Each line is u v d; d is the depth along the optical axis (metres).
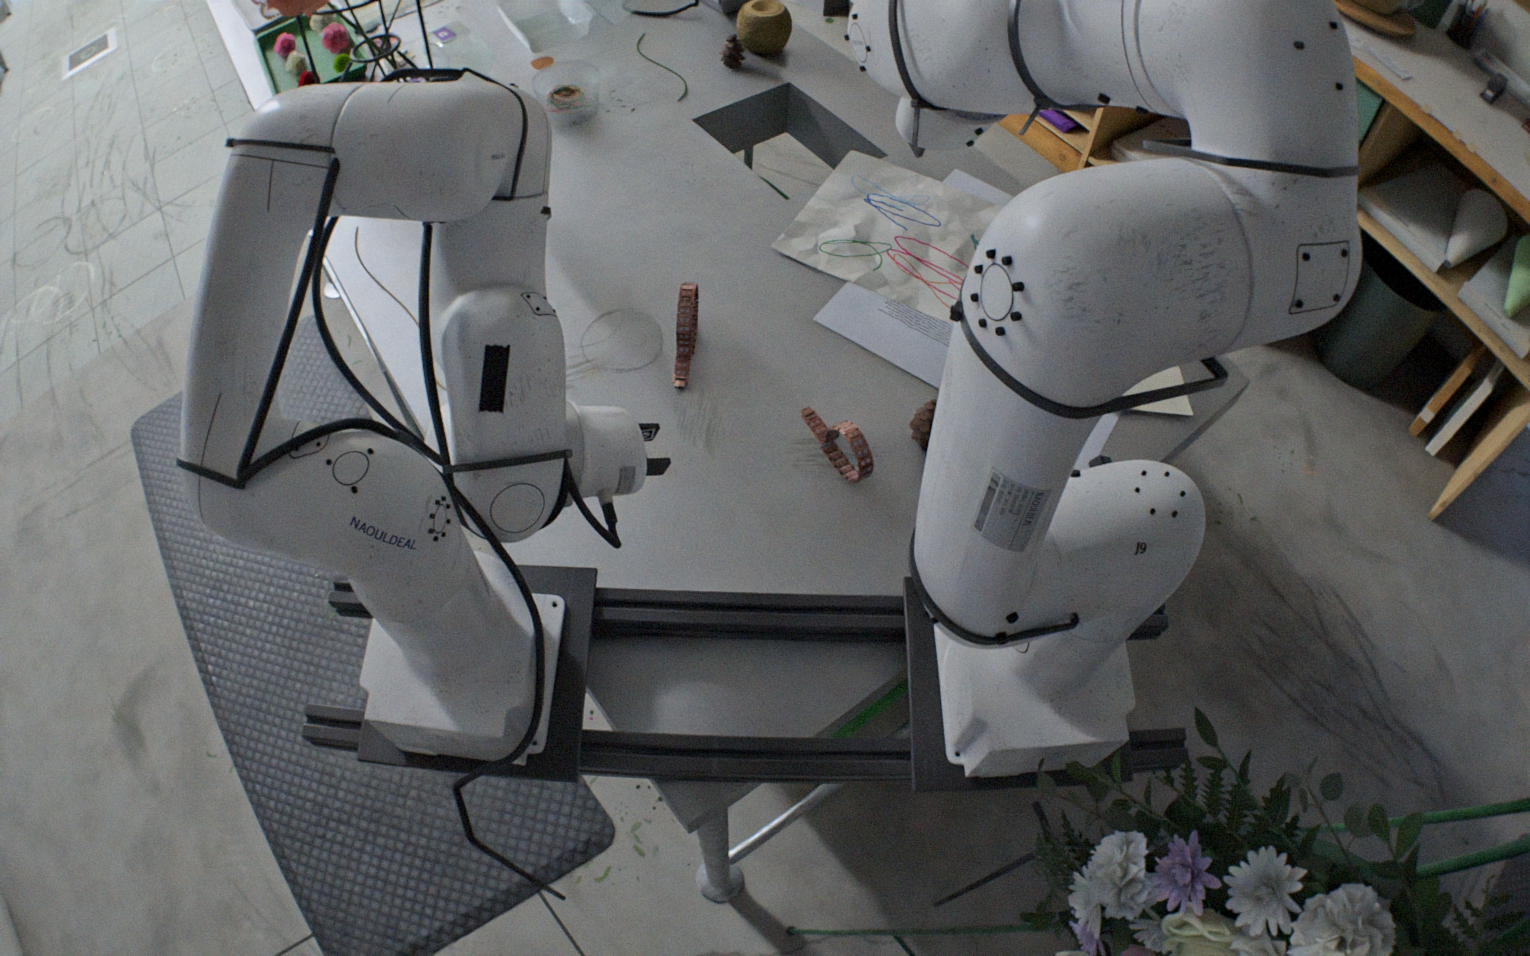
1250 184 0.295
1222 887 0.459
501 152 0.467
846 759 0.672
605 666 0.729
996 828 1.524
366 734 0.647
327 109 0.432
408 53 1.191
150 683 1.558
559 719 0.666
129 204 2.350
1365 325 1.960
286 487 0.442
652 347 0.907
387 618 0.515
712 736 0.672
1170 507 0.456
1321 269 0.302
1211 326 0.298
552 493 0.597
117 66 2.865
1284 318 0.311
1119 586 0.452
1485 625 1.755
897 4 0.411
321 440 0.457
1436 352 2.239
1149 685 1.677
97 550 1.707
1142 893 0.486
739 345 0.912
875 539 0.803
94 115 2.664
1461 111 1.427
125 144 2.536
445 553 0.496
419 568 0.477
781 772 0.659
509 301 0.537
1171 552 0.456
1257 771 1.579
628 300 0.939
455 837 1.459
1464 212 1.673
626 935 1.400
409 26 1.255
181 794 1.445
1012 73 0.375
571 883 1.442
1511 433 1.593
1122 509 0.453
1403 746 1.597
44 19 3.278
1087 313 0.287
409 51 1.211
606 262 0.968
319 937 1.335
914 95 0.436
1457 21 1.648
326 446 0.453
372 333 0.906
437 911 1.384
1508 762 1.562
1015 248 0.298
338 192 0.447
